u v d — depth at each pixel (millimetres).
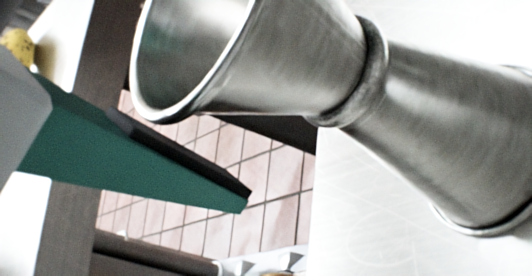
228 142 2135
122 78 494
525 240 159
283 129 637
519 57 177
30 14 3213
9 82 86
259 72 116
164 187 116
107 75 487
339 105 138
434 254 182
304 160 1780
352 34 131
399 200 200
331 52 125
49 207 437
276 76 119
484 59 188
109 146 104
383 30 231
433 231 185
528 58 174
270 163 1903
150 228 2418
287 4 113
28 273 424
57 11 589
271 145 1931
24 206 479
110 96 484
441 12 209
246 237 1890
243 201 131
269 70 117
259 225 1855
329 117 140
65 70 493
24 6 3302
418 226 191
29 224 453
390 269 194
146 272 1439
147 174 112
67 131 97
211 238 2045
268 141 1946
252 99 122
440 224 184
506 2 186
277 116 630
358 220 213
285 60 118
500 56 183
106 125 106
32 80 93
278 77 119
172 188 117
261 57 114
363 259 205
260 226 1850
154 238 2367
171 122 118
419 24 216
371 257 203
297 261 1195
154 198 115
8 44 565
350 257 210
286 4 113
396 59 141
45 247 428
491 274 164
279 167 1860
